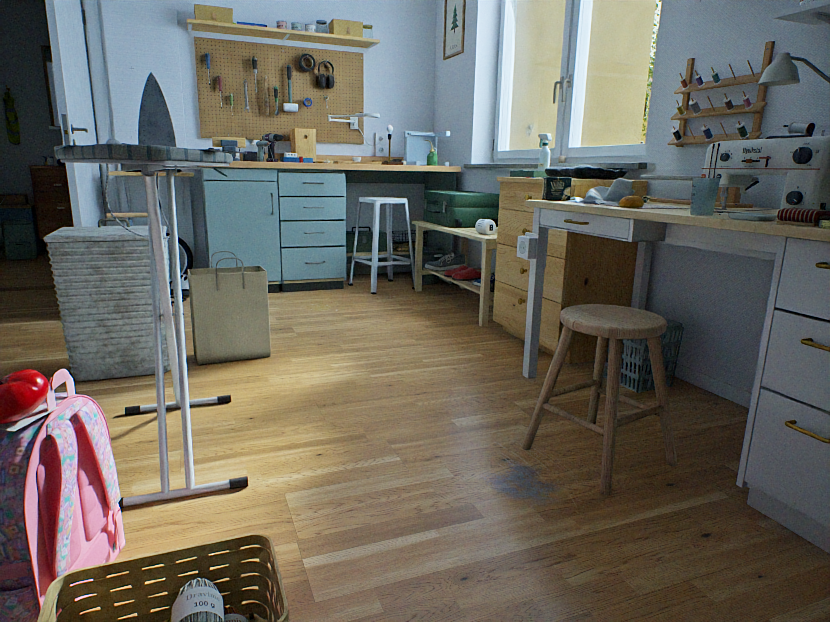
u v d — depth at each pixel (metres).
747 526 1.422
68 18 3.163
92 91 3.803
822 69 1.827
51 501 0.993
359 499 1.503
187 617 0.912
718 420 2.036
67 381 1.062
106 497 1.181
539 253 2.256
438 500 1.506
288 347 2.763
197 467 1.646
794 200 1.458
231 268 2.606
